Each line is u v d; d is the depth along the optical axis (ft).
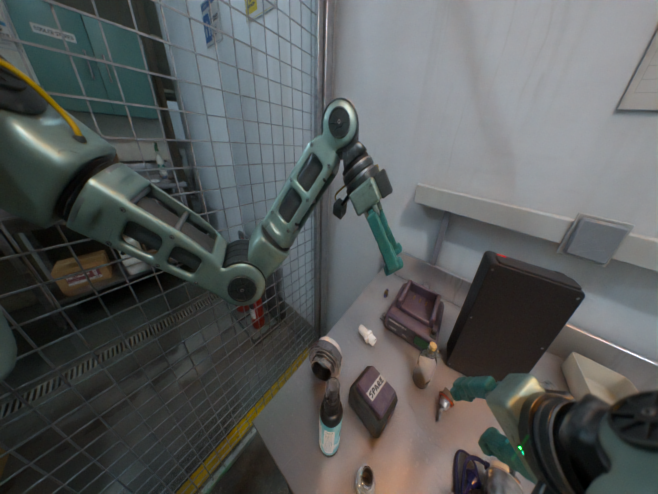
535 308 1.025
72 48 4.084
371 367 1.207
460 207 1.766
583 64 1.170
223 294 1.084
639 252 1.149
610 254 1.203
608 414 0.343
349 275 3.223
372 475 0.844
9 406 3.204
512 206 1.524
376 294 2.127
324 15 2.015
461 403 1.243
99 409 3.369
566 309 0.950
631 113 1.103
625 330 1.363
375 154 2.315
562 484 0.414
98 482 2.654
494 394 0.618
